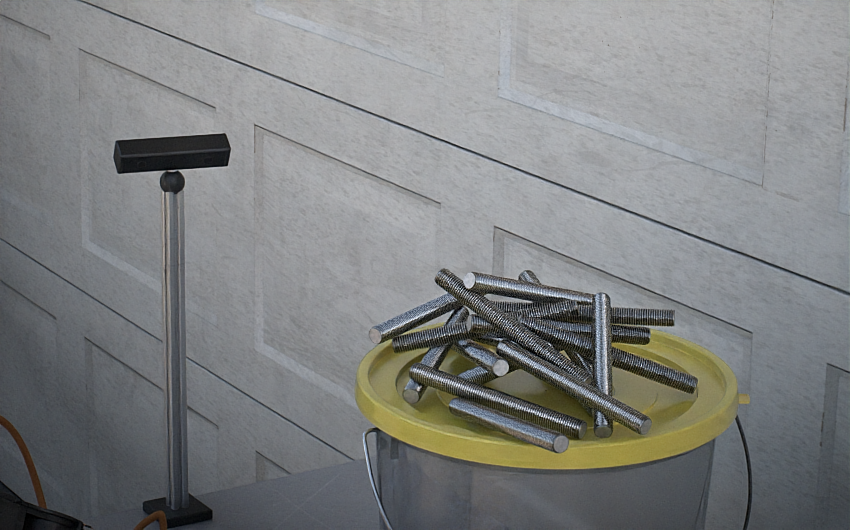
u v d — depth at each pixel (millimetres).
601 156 2697
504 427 1735
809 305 2420
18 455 4299
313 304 3286
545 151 2787
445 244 2986
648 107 2624
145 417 3794
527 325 1852
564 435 1681
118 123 3765
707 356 1935
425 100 2995
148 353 3754
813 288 2413
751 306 2498
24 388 4226
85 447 4016
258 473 3483
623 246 2676
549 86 2782
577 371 1812
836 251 2379
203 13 3480
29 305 4179
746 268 2499
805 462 2444
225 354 3525
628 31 2638
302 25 3244
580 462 1723
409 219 3061
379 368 1904
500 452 1726
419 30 2998
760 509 2512
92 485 4017
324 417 3290
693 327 2596
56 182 3996
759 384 2497
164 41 3596
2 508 1778
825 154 2382
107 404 3917
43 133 4033
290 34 3268
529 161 2816
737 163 2512
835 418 2412
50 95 4003
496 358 1812
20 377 4236
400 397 1837
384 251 3113
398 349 1892
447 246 2983
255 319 3435
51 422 4141
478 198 2914
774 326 2469
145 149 2385
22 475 4284
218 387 3556
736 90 2493
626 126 2668
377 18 3080
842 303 2377
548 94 2788
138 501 3857
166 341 2447
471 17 2893
